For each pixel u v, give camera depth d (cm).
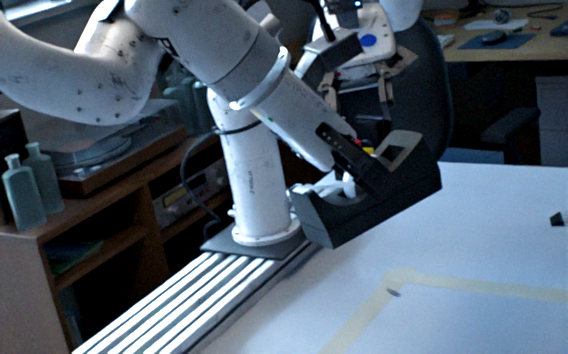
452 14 324.9
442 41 299.7
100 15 77.3
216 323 130.9
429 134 227.9
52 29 254.6
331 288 138.9
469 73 288.4
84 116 74.1
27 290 208.4
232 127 142.0
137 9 72.1
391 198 85.2
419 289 133.6
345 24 100.6
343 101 240.3
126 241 226.6
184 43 73.5
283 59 78.1
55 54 70.8
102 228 237.7
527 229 146.7
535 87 359.7
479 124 380.5
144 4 71.5
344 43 79.6
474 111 379.4
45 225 203.7
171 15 71.9
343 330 126.0
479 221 152.9
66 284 209.9
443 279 135.2
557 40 281.3
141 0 71.5
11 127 208.8
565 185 161.2
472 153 270.0
